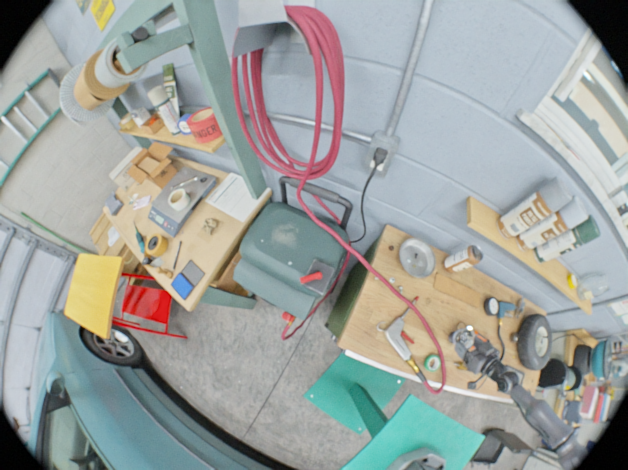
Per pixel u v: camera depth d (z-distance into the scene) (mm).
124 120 607
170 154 1014
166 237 725
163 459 363
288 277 512
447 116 261
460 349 371
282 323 1342
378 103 319
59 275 944
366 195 607
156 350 1186
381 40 200
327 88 339
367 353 459
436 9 108
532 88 109
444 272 554
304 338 1290
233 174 874
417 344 459
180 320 1327
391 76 254
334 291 1446
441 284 532
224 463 560
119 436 308
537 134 156
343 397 1068
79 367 442
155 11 158
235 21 230
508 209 321
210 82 312
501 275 514
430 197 462
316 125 319
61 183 813
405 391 1060
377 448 328
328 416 1012
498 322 452
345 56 257
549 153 158
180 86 471
